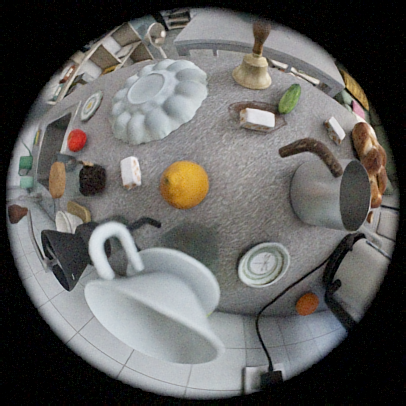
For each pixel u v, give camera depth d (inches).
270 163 7.83
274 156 7.72
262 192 8.13
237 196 8.40
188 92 7.17
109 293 3.25
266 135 7.62
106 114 9.07
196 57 7.25
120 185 9.53
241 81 6.94
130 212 9.66
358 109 14.86
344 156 6.55
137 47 25.55
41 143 12.36
